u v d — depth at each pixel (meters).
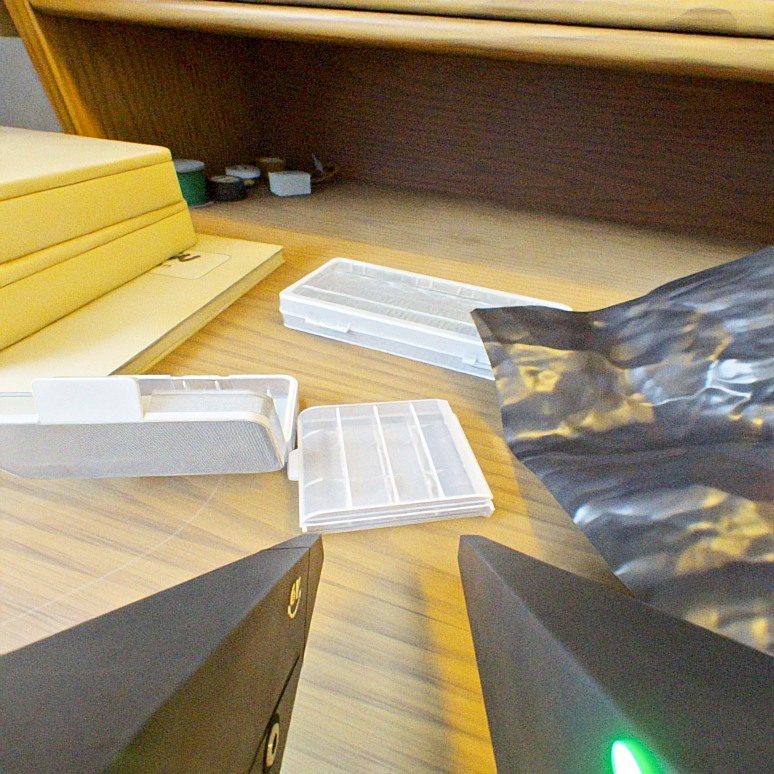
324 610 0.125
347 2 0.234
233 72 0.472
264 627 0.061
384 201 0.488
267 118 0.539
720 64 0.206
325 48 0.466
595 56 0.218
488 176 0.505
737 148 0.415
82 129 0.349
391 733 0.104
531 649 0.054
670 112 0.412
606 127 0.436
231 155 0.513
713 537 0.118
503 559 0.083
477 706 0.109
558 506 0.162
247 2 0.256
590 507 0.138
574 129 0.446
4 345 0.192
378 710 0.107
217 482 0.159
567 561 0.144
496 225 0.445
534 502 0.163
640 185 0.462
